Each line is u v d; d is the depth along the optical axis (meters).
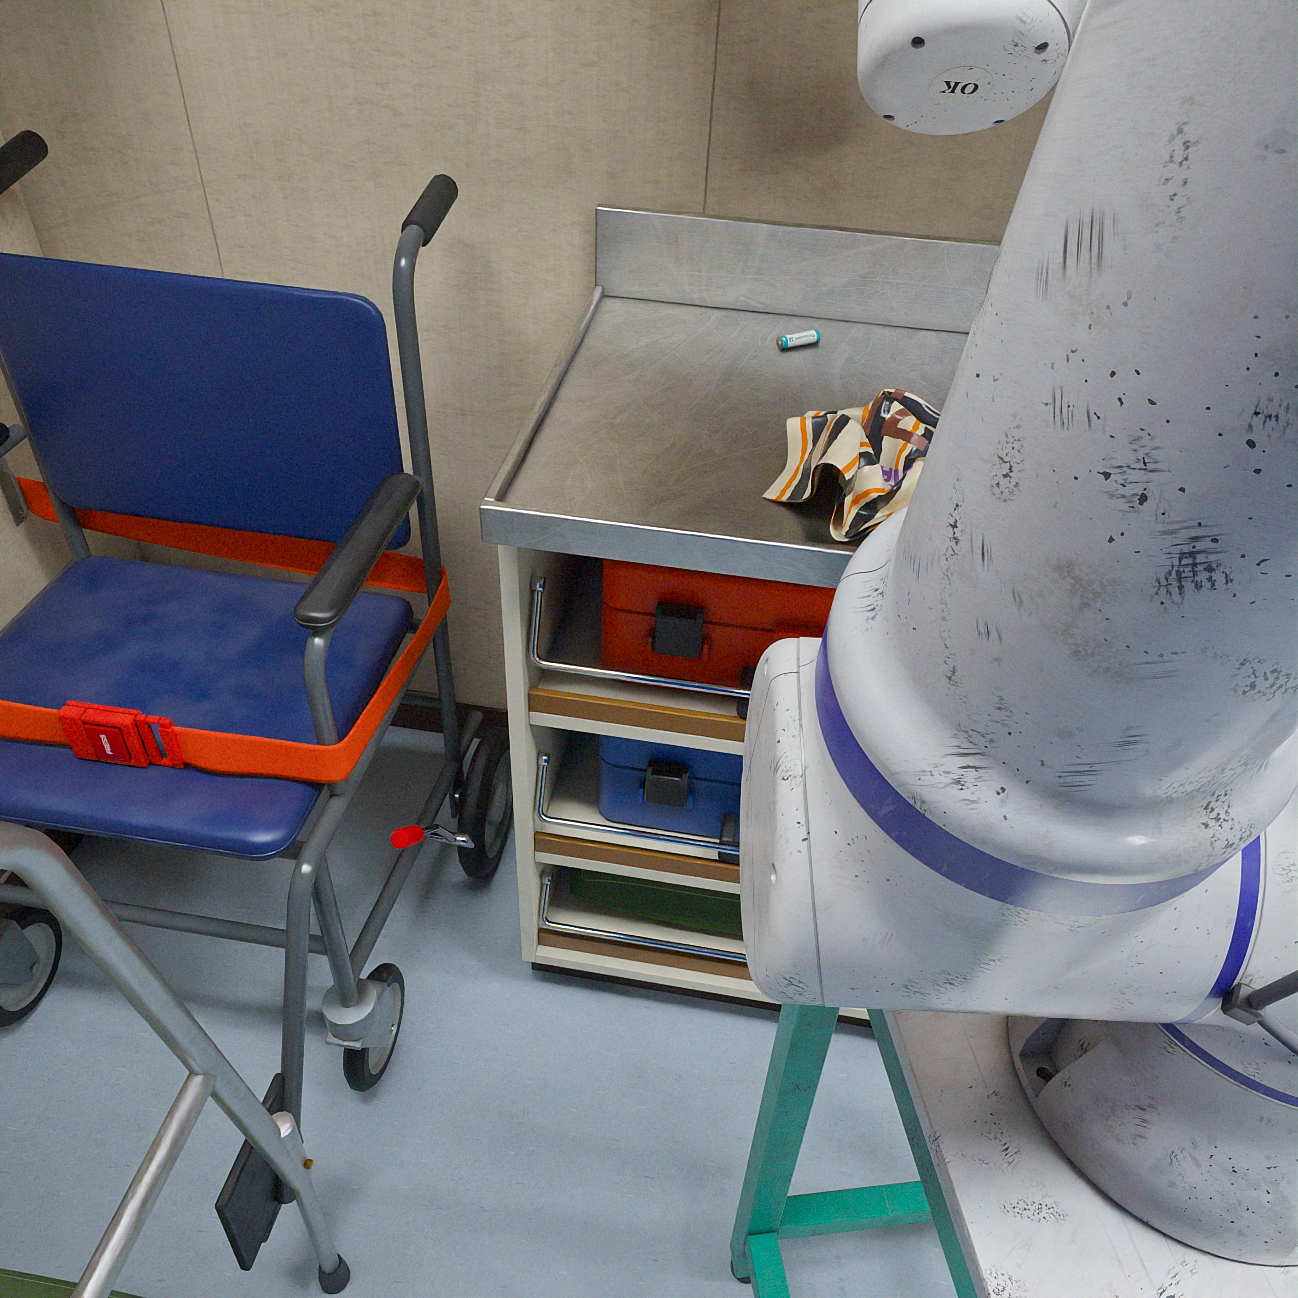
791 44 1.094
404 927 1.528
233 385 1.150
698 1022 1.434
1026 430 0.244
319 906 1.091
